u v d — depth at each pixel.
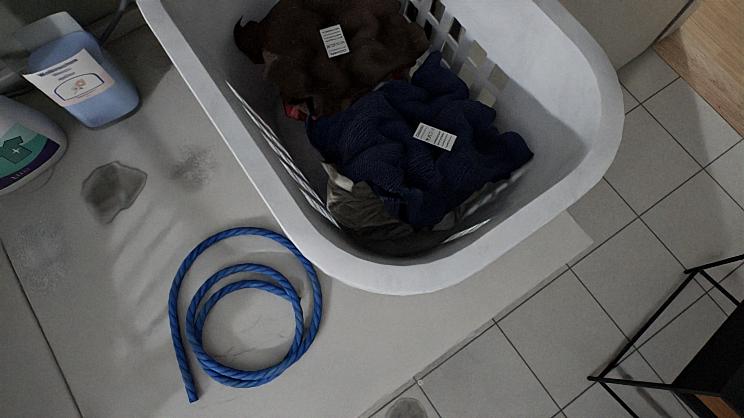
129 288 0.553
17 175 0.568
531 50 0.408
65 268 0.560
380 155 0.396
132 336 0.536
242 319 0.542
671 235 1.496
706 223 1.507
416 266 0.317
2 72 0.606
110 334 0.537
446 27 0.487
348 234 0.564
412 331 0.537
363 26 0.484
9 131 0.524
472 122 0.458
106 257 0.564
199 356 0.511
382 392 0.518
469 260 0.318
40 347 0.533
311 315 0.543
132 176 0.594
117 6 0.633
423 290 0.313
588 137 0.357
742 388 0.845
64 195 0.587
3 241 0.570
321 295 0.542
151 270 0.559
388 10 0.488
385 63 0.477
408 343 0.533
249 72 0.551
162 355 0.530
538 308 1.429
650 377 1.369
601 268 1.465
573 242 0.568
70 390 0.520
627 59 1.617
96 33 0.630
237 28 0.504
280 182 0.336
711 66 1.677
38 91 0.632
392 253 0.560
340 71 0.472
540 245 0.567
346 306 0.546
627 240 1.491
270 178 0.336
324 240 0.323
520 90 0.444
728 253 1.478
